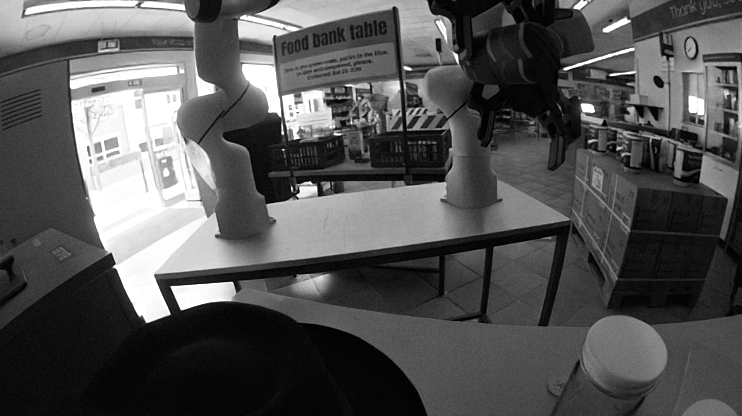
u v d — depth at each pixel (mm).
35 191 916
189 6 370
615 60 8185
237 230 744
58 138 1037
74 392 173
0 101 533
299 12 4724
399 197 948
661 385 170
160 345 162
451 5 209
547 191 3474
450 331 315
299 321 353
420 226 722
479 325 317
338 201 966
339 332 295
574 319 1394
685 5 1537
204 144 659
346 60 1400
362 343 279
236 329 199
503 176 4267
